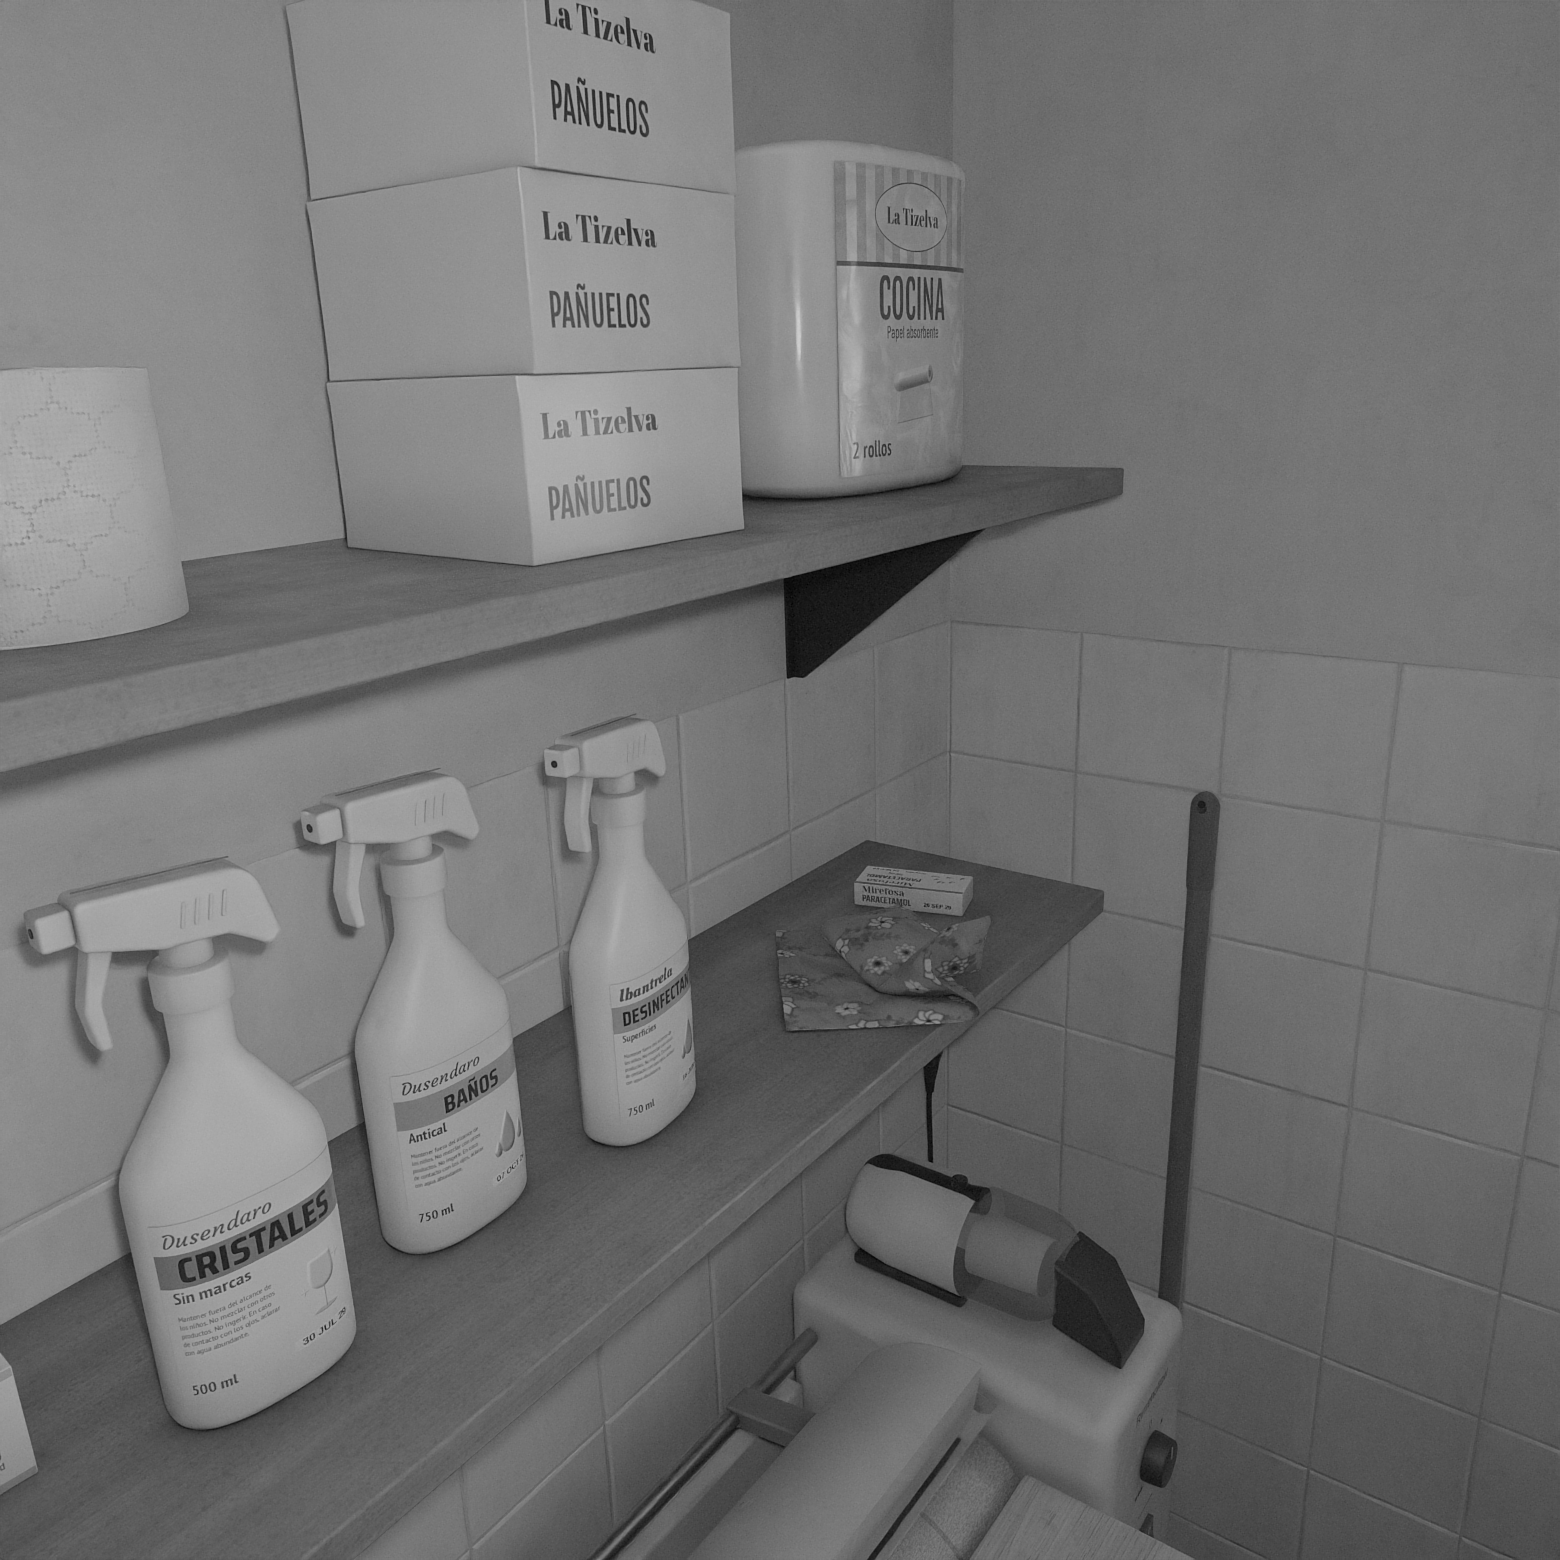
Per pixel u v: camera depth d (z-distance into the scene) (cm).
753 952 108.6
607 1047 79.4
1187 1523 154.4
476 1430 61.4
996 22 121.3
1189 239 116.3
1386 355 109.4
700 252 68.9
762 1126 83.7
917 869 125.2
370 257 65.5
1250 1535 149.5
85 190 63.5
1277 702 122.5
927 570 107.0
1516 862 113.8
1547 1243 120.9
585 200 61.8
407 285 64.4
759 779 117.0
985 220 126.9
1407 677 115.1
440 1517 97.9
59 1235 70.4
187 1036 57.2
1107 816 136.1
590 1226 74.5
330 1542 55.1
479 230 60.6
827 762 125.6
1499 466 106.7
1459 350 106.2
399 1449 59.4
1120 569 128.2
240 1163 58.5
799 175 82.8
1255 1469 146.7
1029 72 120.7
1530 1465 127.5
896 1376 109.9
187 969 56.4
